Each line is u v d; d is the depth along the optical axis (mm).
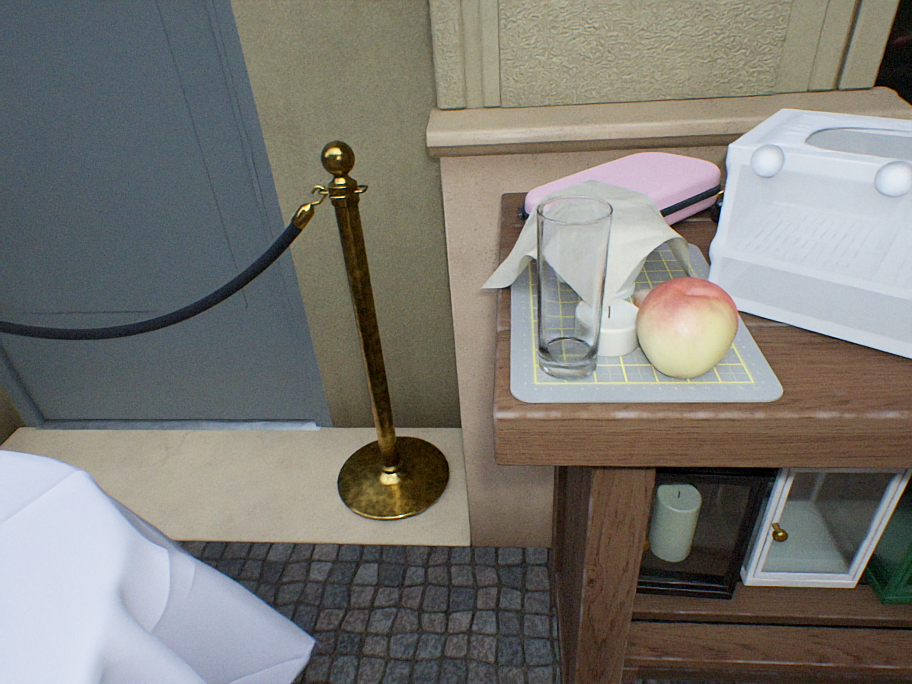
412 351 1701
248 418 1925
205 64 1334
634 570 645
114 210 1547
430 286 1579
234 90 1337
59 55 1344
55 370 1870
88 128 1432
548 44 881
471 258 1052
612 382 506
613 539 620
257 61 1299
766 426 472
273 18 1250
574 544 956
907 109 834
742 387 490
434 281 1570
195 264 1619
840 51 863
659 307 478
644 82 900
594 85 907
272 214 1497
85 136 1443
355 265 1296
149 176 1489
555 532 1193
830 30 850
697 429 478
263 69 1308
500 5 857
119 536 635
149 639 581
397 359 1720
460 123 908
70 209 1555
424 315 1631
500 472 1342
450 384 1757
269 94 1336
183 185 1495
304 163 1418
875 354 520
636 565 640
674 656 782
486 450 1307
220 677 784
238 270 1623
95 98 1391
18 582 596
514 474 1342
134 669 575
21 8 1295
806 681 1084
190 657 712
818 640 787
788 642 788
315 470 1737
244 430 1904
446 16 872
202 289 1662
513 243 756
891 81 2451
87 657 522
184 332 1752
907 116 833
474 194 987
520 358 543
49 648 531
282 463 1769
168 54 1326
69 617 554
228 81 1327
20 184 1526
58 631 543
